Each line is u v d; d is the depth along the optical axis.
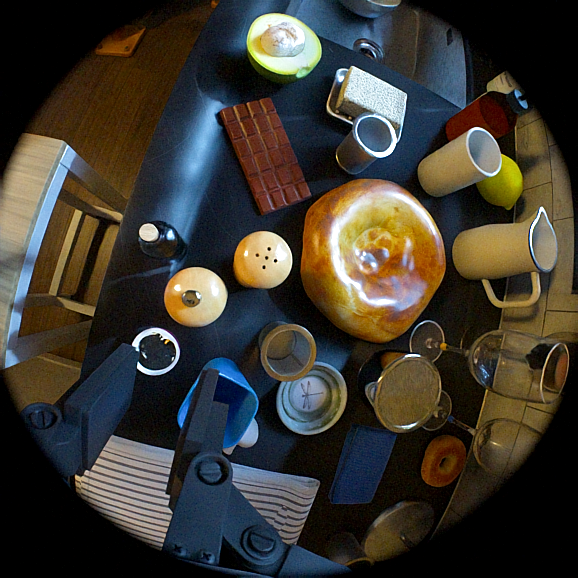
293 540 0.322
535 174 0.419
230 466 0.068
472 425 0.416
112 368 0.084
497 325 0.434
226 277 0.334
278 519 0.324
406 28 0.737
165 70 1.196
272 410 0.340
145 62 1.173
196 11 1.237
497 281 0.437
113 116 1.136
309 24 0.654
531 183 0.426
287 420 0.324
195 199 0.329
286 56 0.311
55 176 0.420
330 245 0.313
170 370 0.314
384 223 0.355
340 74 0.372
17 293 0.398
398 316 0.340
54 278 0.944
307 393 0.343
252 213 0.344
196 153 0.331
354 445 0.350
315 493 0.332
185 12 1.223
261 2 0.359
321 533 0.348
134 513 0.287
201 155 0.332
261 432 0.336
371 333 0.339
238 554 0.050
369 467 0.355
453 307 0.411
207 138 0.335
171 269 0.319
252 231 0.343
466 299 0.418
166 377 0.313
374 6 0.608
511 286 0.432
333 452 0.357
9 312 0.381
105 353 0.298
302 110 0.366
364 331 0.335
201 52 0.336
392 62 0.714
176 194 0.324
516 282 0.424
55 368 0.866
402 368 0.304
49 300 0.905
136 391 0.304
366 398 0.312
